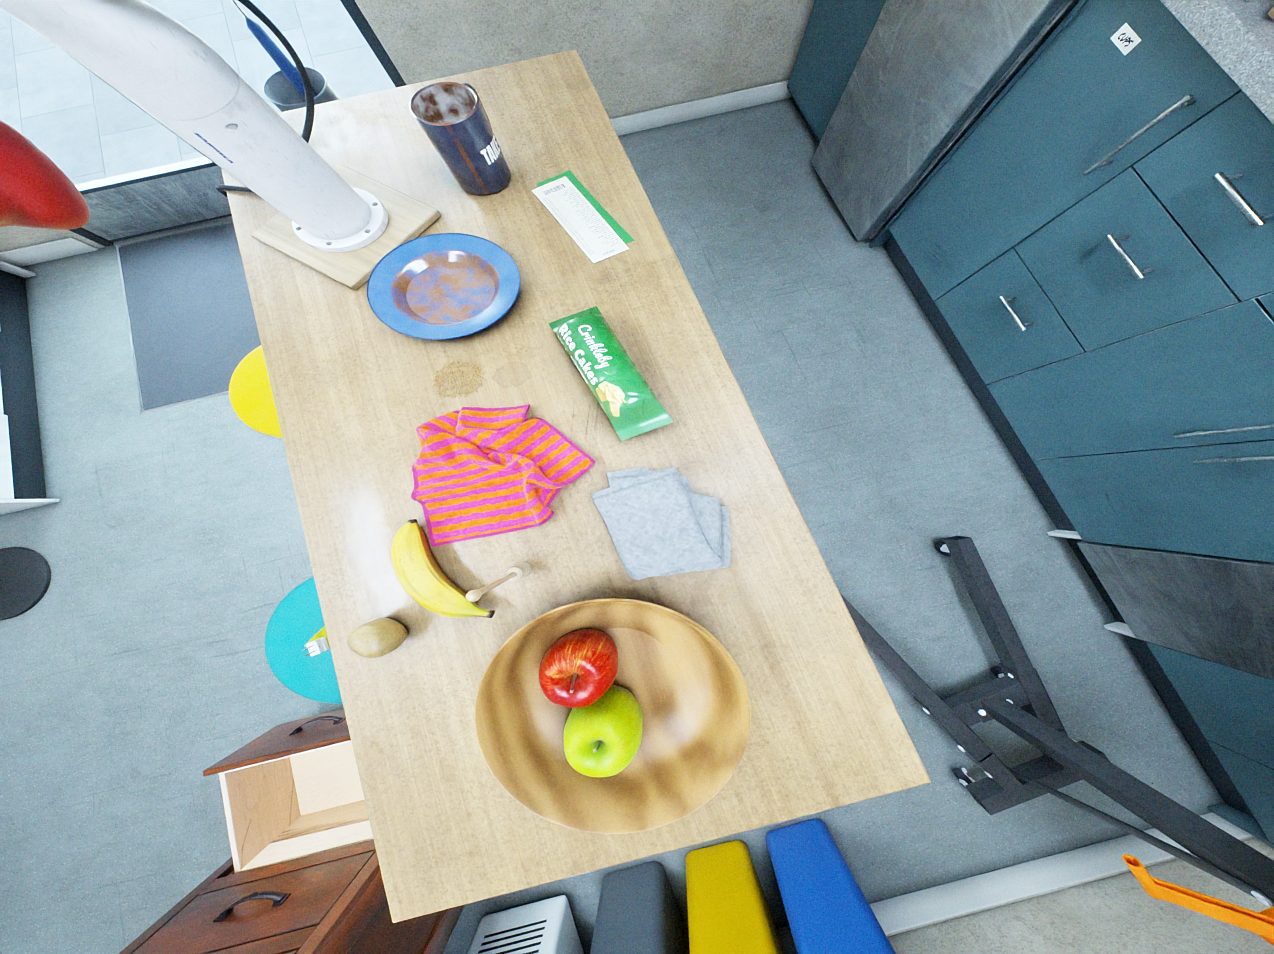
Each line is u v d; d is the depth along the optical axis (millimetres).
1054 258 994
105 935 1177
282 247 460
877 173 1315
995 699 1101
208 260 1623
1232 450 829
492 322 424
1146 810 735
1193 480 908
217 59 296
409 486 411
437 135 397
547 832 348
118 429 1492
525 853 345
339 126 506
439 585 364
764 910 990
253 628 1339
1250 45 614
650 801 304
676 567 358
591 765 293
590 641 332
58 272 1634
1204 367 820
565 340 381
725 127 1694
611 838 346
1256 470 808
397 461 417
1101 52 784
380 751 364
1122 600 1161
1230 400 804
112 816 1238
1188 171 740
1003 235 1085
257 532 1402
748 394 1458
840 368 1469
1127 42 748
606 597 385
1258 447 793
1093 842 1162
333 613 388
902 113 1152
